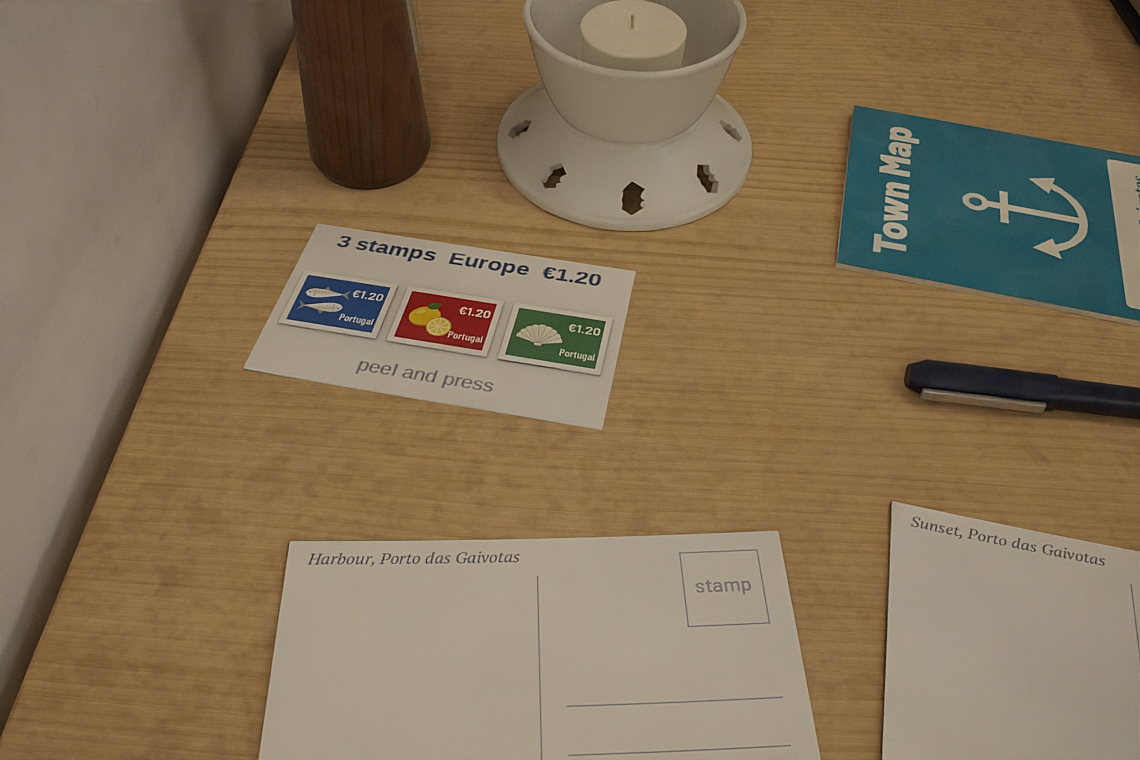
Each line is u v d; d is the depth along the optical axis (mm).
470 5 498
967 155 426
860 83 466
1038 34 498
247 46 448
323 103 380
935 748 270
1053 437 339
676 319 368
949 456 333
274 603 293
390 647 285
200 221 410
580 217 395
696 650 287
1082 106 461
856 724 275
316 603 292
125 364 352
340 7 349
